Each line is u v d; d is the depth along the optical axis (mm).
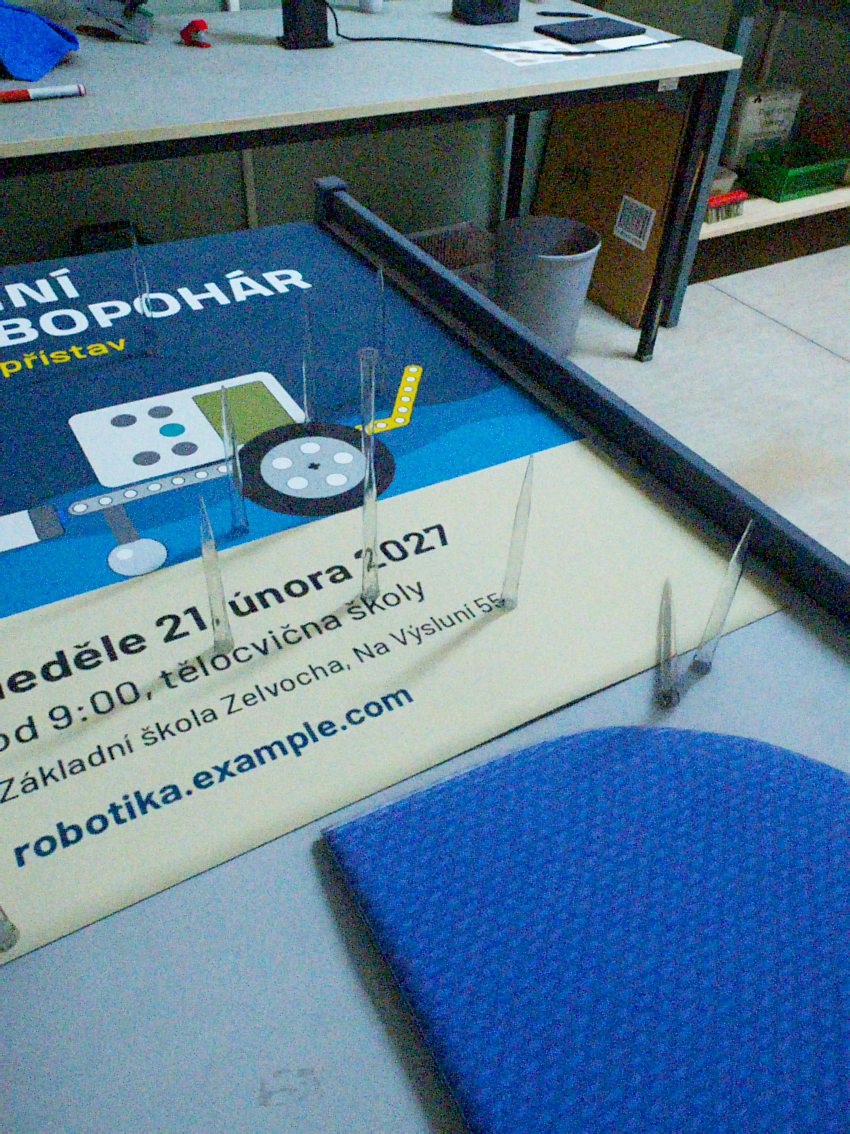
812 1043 309
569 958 326
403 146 2532
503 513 534
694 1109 292
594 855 357
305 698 423
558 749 399
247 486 543
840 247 3083
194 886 351
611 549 513
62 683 424
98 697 418
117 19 1833
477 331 698
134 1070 303
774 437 2185
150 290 733
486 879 347
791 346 2538
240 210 2406
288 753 399
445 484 553
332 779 390
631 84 1908
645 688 436
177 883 352
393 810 372
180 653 441
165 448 569
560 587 487
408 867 350
